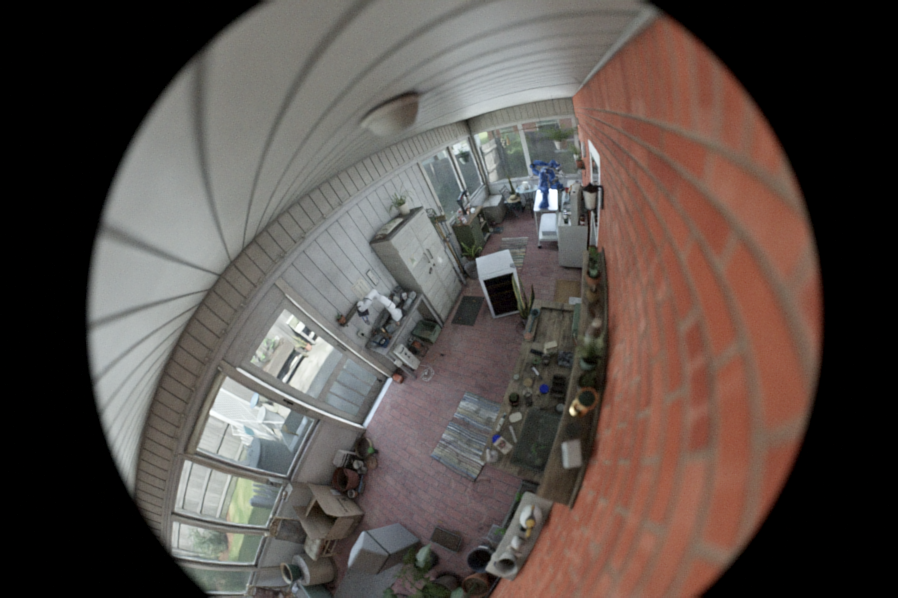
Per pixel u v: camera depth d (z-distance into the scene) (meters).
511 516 1.222
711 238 0.131
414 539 1.493
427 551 1.203
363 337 2.568
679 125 0.118
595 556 0.185
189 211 0.147
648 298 0.388
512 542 0.742
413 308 2.736
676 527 0.072
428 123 1.632
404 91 0.385
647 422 0.272
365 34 0.087
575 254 2.922
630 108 0.274
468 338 3.108
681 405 0.177
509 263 2.510
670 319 0.264
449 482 1.932
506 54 0.267
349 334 2.418
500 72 0.436
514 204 4.952
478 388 2.564
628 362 0.487
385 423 2.690
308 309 1.893
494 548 1.297
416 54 0.188
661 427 0.214
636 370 0.408
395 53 0.162
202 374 0.909
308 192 1.562
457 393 2.623
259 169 0.298
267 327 1.589
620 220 0.680
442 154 3.397
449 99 0.754
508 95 1.154
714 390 0.115
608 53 0.185
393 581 1.169
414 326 3.471
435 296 3.135
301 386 3.916
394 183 2.578
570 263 3.108
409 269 2.587
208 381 0.977
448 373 2.861
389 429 2.610
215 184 0.171
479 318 3.269
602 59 0.245
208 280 0.699
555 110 2.669
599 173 1.140
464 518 1.609
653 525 0.112
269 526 1.192
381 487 2.084
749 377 0.062
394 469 2.210
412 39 0.135
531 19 0.102
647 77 0.124
